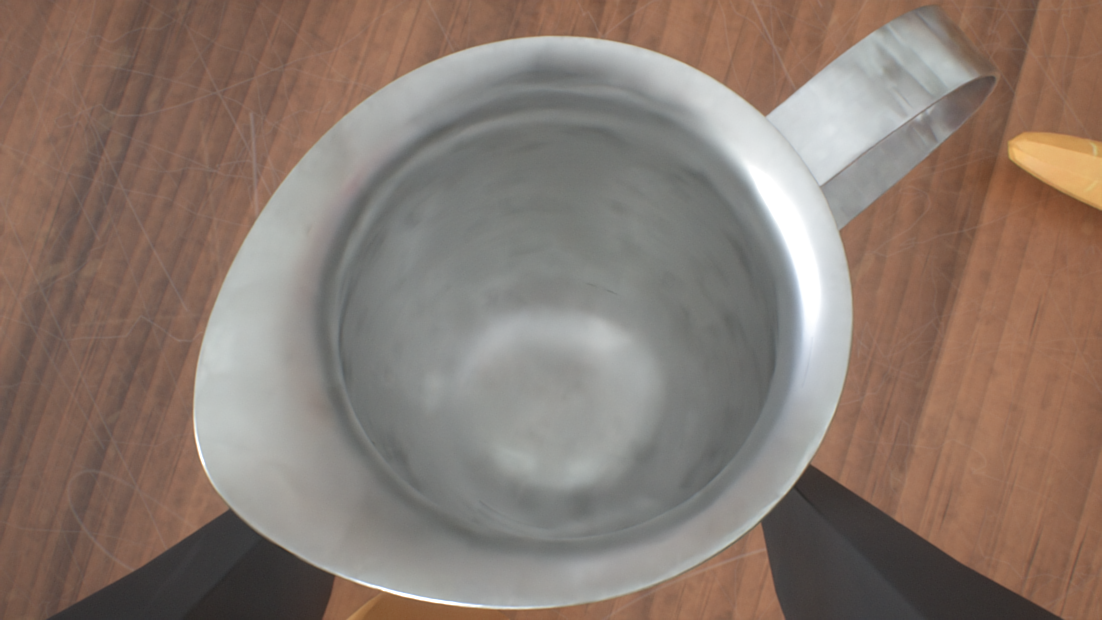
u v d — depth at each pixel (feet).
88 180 0.956
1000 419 0.933
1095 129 0.954
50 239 0.952
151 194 0.955
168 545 0.928
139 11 0.969
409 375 0.565
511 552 0.331
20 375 0.941
